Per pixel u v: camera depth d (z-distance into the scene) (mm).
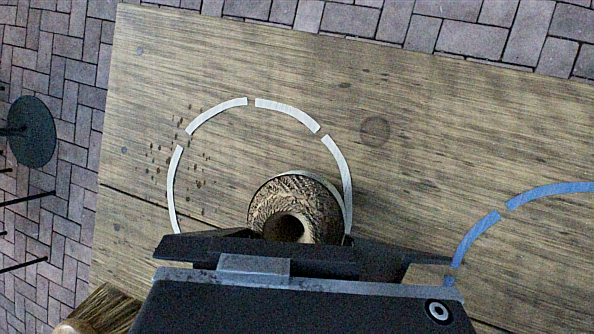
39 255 1494
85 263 1413
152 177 259
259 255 85
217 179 242
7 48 1393
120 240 279
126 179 268
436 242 201
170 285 77
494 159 185
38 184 1433
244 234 166
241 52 223
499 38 841
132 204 270
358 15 939
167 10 237
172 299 74
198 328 68
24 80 1380
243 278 80
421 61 190
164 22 239
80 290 1438
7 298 1632
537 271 186
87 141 1314
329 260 86
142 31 245
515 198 184
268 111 223
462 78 185
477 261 195
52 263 1473
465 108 186
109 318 275
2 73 1421
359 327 73
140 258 275
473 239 193
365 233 213
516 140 181
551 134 175
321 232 160
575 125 171
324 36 205
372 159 206
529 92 176
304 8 983
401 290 84
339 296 80
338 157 211
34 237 1488
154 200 262
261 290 79
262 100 222
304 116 215
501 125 182
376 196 208
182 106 243
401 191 203
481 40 854
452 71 186
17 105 1395
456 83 186
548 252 183
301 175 183
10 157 1470
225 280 81
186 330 67
